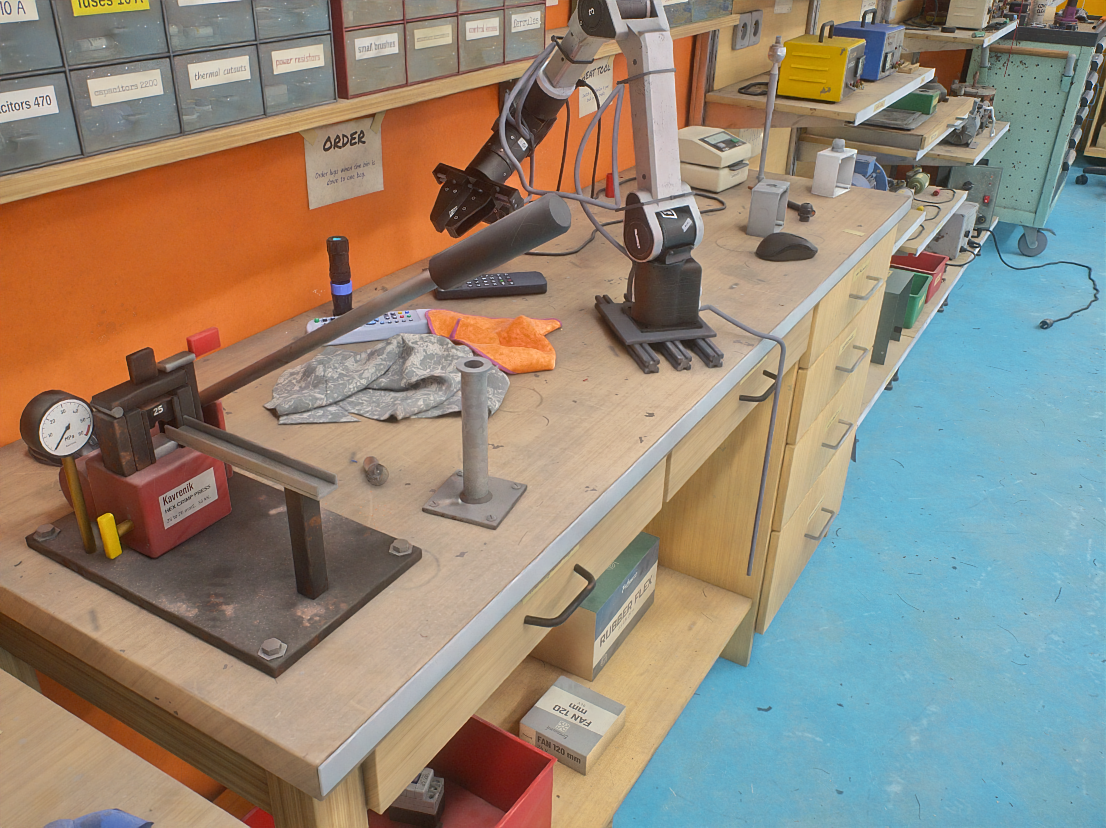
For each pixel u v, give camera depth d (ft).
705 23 6.294
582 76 6.240
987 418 9.948
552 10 5.744
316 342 2.618
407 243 5.154
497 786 4.779
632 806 5.612
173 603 2.644
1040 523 8.292
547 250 5.421
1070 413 10.099
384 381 3.841
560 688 5.408
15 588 2.741
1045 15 14.520
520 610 3.080
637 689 5.622
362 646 2.574
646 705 5.514
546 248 5.450
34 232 3.348
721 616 6.211
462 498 3.161
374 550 2.880
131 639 2.572
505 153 4.096
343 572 2.784
